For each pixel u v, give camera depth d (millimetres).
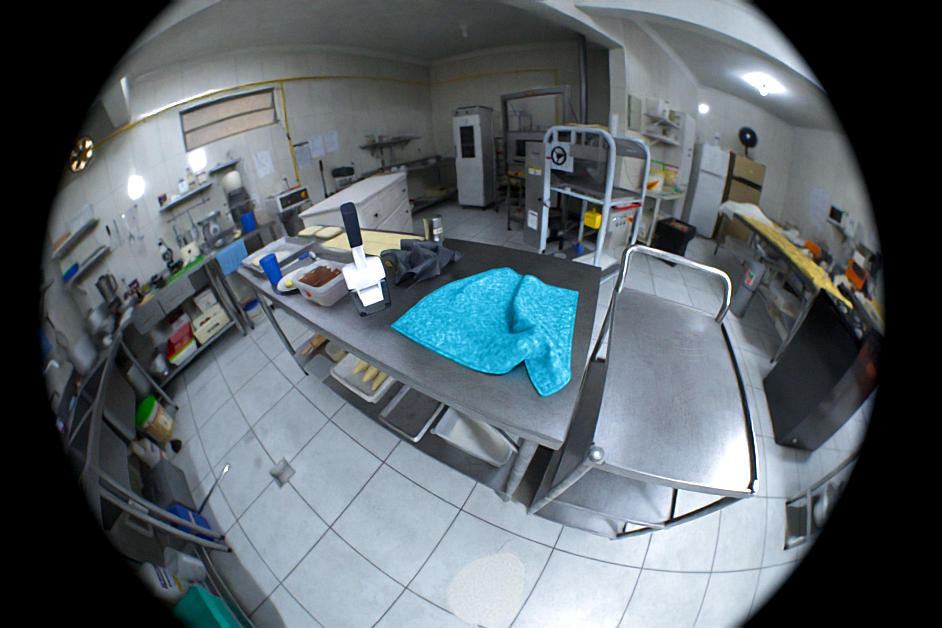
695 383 394
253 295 2438
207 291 1707
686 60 1478
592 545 673
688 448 293
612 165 1239
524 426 358
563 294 617
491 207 4406
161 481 536
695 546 474
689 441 303
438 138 4453
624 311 610
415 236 1012
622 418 377
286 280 797
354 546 733
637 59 1422
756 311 1616
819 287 568
